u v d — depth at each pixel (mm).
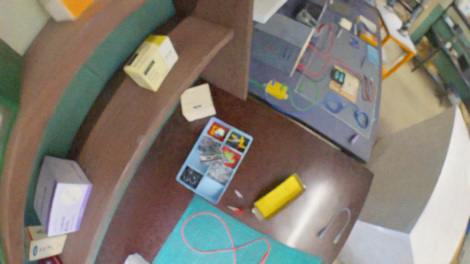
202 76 533
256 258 382
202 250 389
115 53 224
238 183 454
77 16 56
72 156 194
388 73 1173
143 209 425
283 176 458
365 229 437
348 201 426
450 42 805
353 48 615
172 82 229
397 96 1392
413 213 266
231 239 399
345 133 493
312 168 462
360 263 532
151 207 428
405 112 1330
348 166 460
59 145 178
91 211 168
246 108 520
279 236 404
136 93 225
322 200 432
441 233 186
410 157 520
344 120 505
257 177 458
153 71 200
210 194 442
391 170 590
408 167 478
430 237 195
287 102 526
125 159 195
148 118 212
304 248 388
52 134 157
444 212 211
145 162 470
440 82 1354
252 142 488
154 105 218
